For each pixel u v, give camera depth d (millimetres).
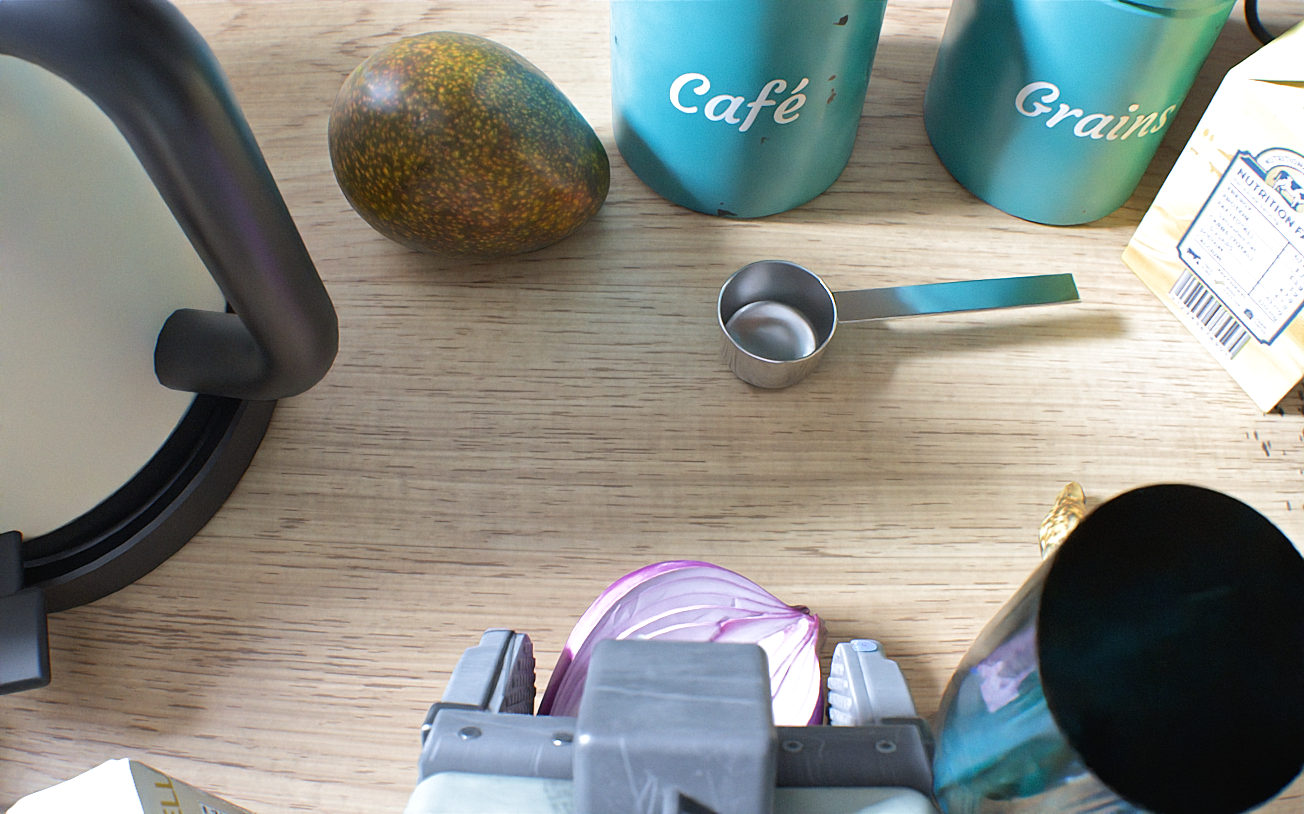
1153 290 383
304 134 415
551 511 346
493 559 338
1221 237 340
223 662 321
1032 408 363
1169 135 422
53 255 251
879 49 438
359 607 331
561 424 359
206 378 295
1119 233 398
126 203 276
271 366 274
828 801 184
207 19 447
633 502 347
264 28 444
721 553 340
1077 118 345
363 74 332
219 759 308
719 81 334
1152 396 366
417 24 443
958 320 379
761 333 374
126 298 282
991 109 365
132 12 178
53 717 311
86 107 255
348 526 343
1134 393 366
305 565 336
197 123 196
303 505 346
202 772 305
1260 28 441
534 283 384
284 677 320
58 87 241
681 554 340
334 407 362
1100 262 391
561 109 352
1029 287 359
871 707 231
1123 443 358
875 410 363
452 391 365
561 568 337
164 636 324
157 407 308
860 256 390
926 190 405
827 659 325
